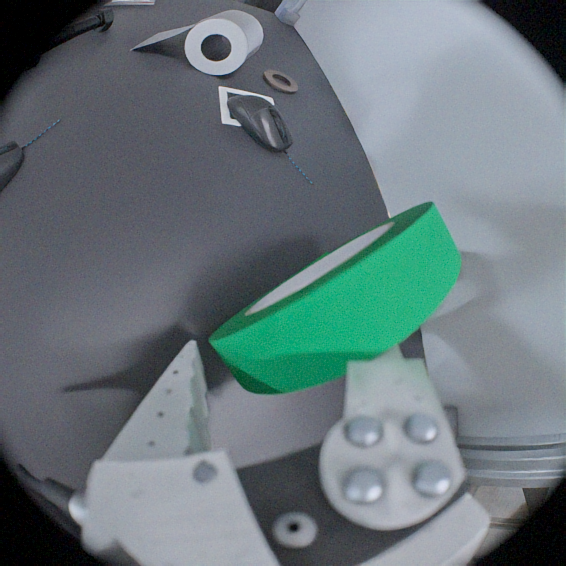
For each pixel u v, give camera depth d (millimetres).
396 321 59
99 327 110
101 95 132
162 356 125
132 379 112
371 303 59
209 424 127
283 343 64
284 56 289
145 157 146
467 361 203
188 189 159
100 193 125
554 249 123
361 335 60
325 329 60
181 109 171
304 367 64
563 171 100
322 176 234
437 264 64
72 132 116
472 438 181
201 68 191
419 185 238
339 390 179
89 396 96
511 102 123
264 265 174
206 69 192
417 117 220
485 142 162
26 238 91
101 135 130
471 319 201
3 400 60
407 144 240
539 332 138
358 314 59
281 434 146
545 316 133
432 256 63
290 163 216
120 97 142
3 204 81
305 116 254
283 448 144
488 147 161
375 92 259
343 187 246
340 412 174
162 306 132
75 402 90
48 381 84
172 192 152
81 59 120
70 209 112
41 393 79
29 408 71
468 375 201
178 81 177
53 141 106
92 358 103
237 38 158
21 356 77
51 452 69
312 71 312
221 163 178
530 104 106
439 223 71
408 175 248
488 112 148
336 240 218
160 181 149
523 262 152
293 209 202
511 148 141
